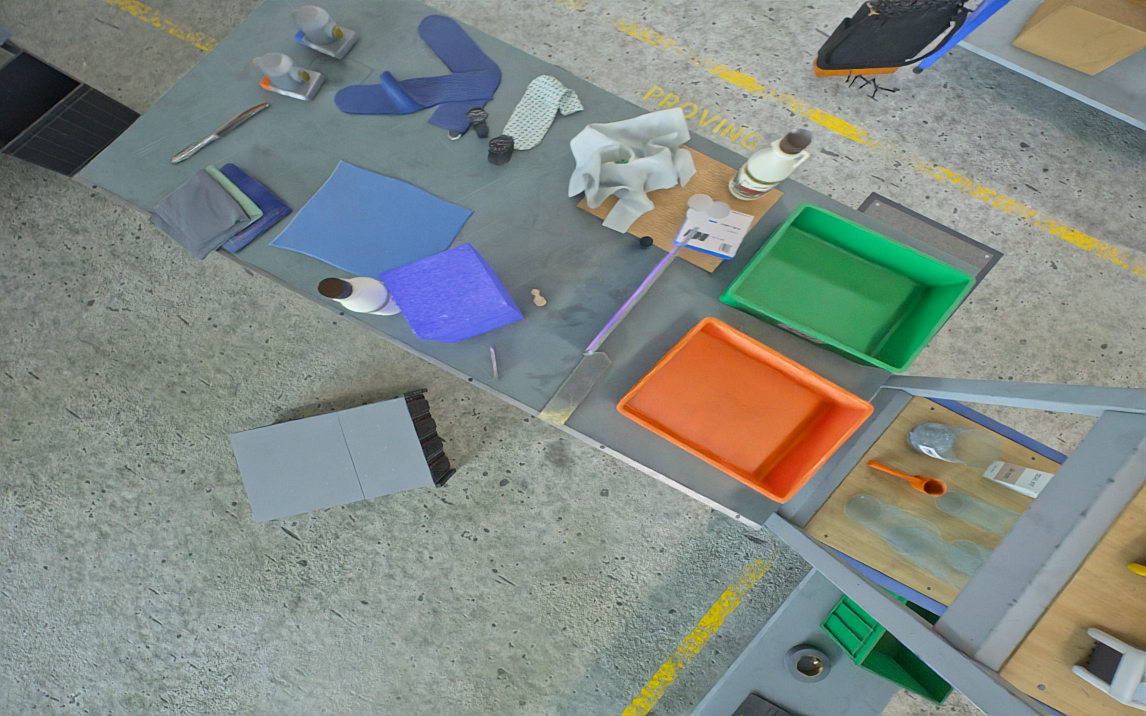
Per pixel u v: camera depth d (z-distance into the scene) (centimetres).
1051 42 139.0
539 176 71.2
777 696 125.5
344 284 52.8
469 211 70.4
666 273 69.8
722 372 67.8
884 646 126.2
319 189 70.7
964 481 70.9
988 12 134.0
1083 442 44.0
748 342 61.8
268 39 73.2
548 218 70.5
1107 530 39.5
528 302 69.2
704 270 69.8
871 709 125.3
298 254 69.8
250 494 130.5
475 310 52.3
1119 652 36.1
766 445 66.8
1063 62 143.2
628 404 67.3
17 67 142.6
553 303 69.2
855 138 160.1
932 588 69.3
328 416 132.7
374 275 69.4
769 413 67.3
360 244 69.9
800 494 72.8
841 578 54.0
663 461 67.0
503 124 72.0
